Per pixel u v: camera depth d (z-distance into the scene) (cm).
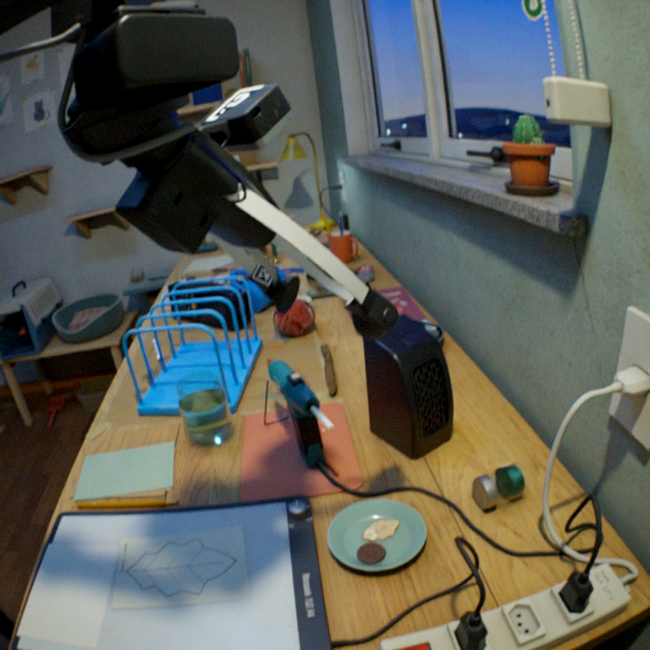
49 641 32.1
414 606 37.0
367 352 59.2
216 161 26.9
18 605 106.3
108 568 42.6
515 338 65.2
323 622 36.2
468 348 84.6
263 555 44.6
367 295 36.3
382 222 134.2
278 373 59.8
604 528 40.6
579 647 29.0
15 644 30.7
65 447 192.8
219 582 41.3
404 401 55.4
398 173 99.3
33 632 32.7
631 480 39.4
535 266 56.3
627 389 35.6
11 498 157.3
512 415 63.2
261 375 83.2
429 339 57.5
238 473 59.1
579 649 29.3
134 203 25.4
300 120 215.8
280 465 59.4
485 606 35.8
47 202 210.1
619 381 36.5
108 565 43.1
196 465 61.2
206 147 26.5
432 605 37.2
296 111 213.7
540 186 53.8
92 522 49.5
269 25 194.4
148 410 73.1
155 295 216.0
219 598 39.3
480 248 72.4
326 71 176.4
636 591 31.7
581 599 28.9
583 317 47.1
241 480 57.2
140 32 16.5
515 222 59.3
